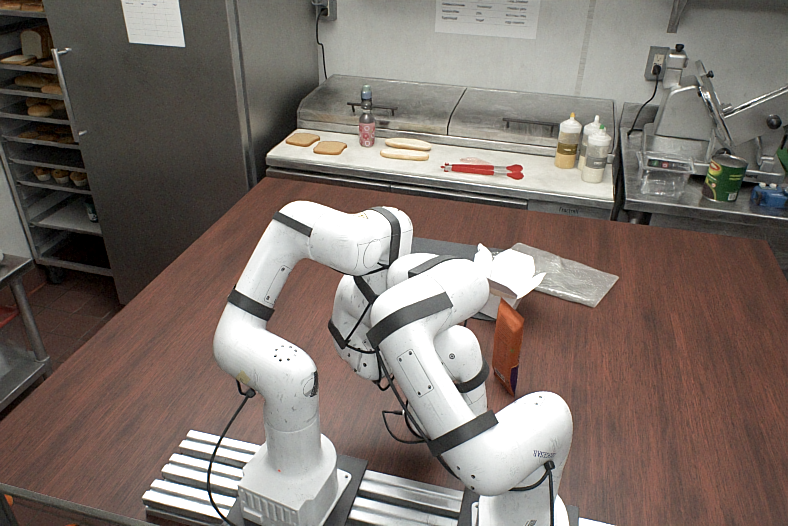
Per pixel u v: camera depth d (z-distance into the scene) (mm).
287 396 831
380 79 2744
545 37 2547
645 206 2023
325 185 2087
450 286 787
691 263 1693
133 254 2655
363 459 1107
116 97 2279
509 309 1178
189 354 1343
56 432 1150
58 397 1227
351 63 2824
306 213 895
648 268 1668
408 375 737
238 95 2148
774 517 1016
